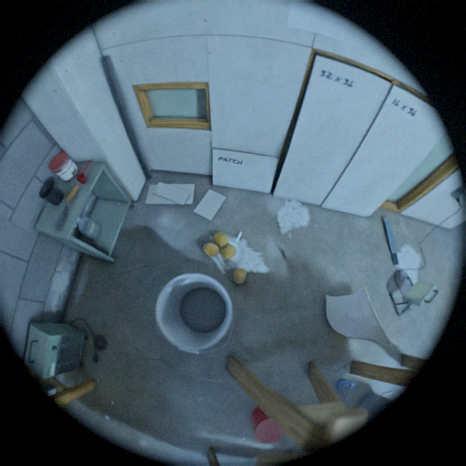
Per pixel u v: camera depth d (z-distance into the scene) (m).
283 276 1.083
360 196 1.085
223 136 1.010
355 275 1.070
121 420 0.703
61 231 0.702
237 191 1.320
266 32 0.472
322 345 0.908
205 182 1.352
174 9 0.414
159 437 0.675
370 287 1.032
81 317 0.956
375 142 0.737
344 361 0.854
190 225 1.216
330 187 1.106
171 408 0.766
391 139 0.687
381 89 0.523
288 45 0.501
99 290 1.035
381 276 1.057
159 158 1.265
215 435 0.697
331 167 0.972
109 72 0.655
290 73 0.608
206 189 1.327
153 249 1.150
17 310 0.595
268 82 0.670
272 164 1.115
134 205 1.280
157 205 1.277
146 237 1.182
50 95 0.482
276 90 0.697
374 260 1.106
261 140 0.988
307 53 0.510
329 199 1.184
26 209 0.653
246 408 0.772
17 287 0.610
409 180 1.012
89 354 0.864
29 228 0.684
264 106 0.787
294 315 0.989
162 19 0.450
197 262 1.120
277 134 0.926
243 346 0.926
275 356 0.897
